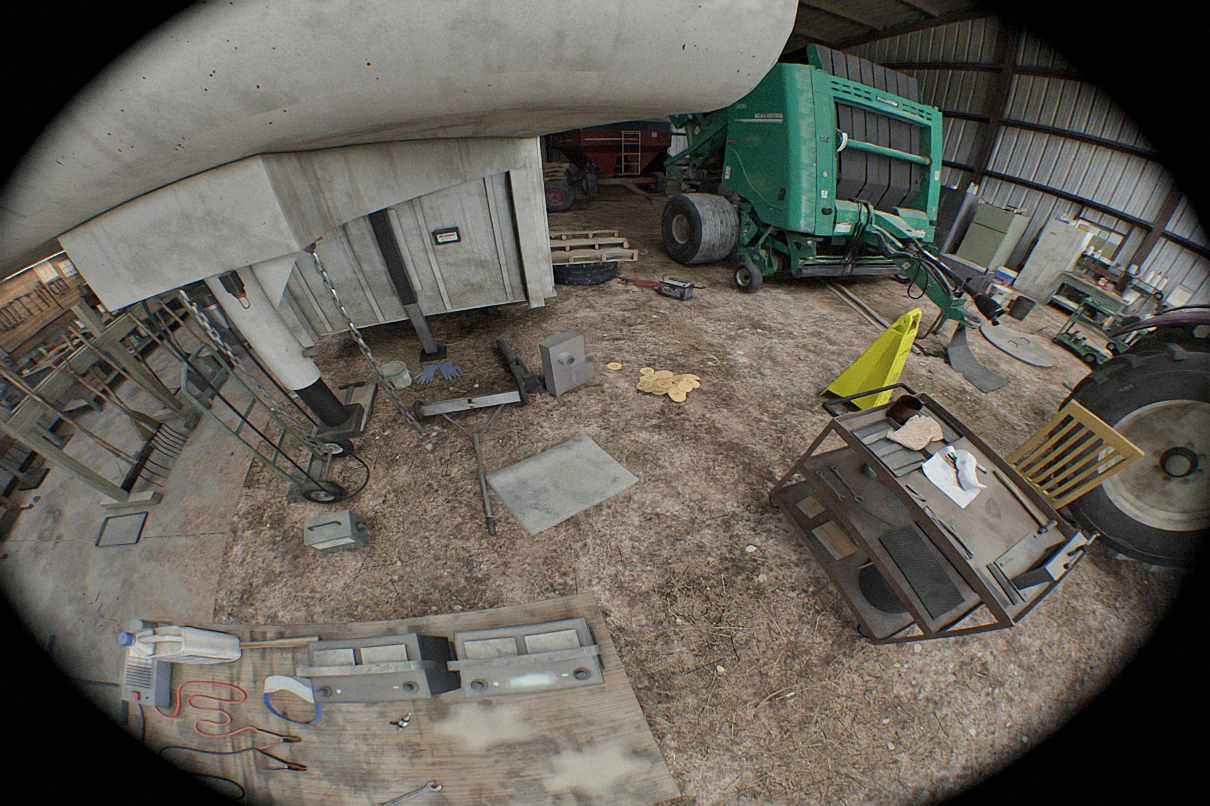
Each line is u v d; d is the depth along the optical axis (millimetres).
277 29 167
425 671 532
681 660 1177
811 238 3157
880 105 2259
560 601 827
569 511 1808
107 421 2350
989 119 3632
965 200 4622
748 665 1128
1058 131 2635
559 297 3784
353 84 284
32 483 1547
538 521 1762
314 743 436
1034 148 3296
